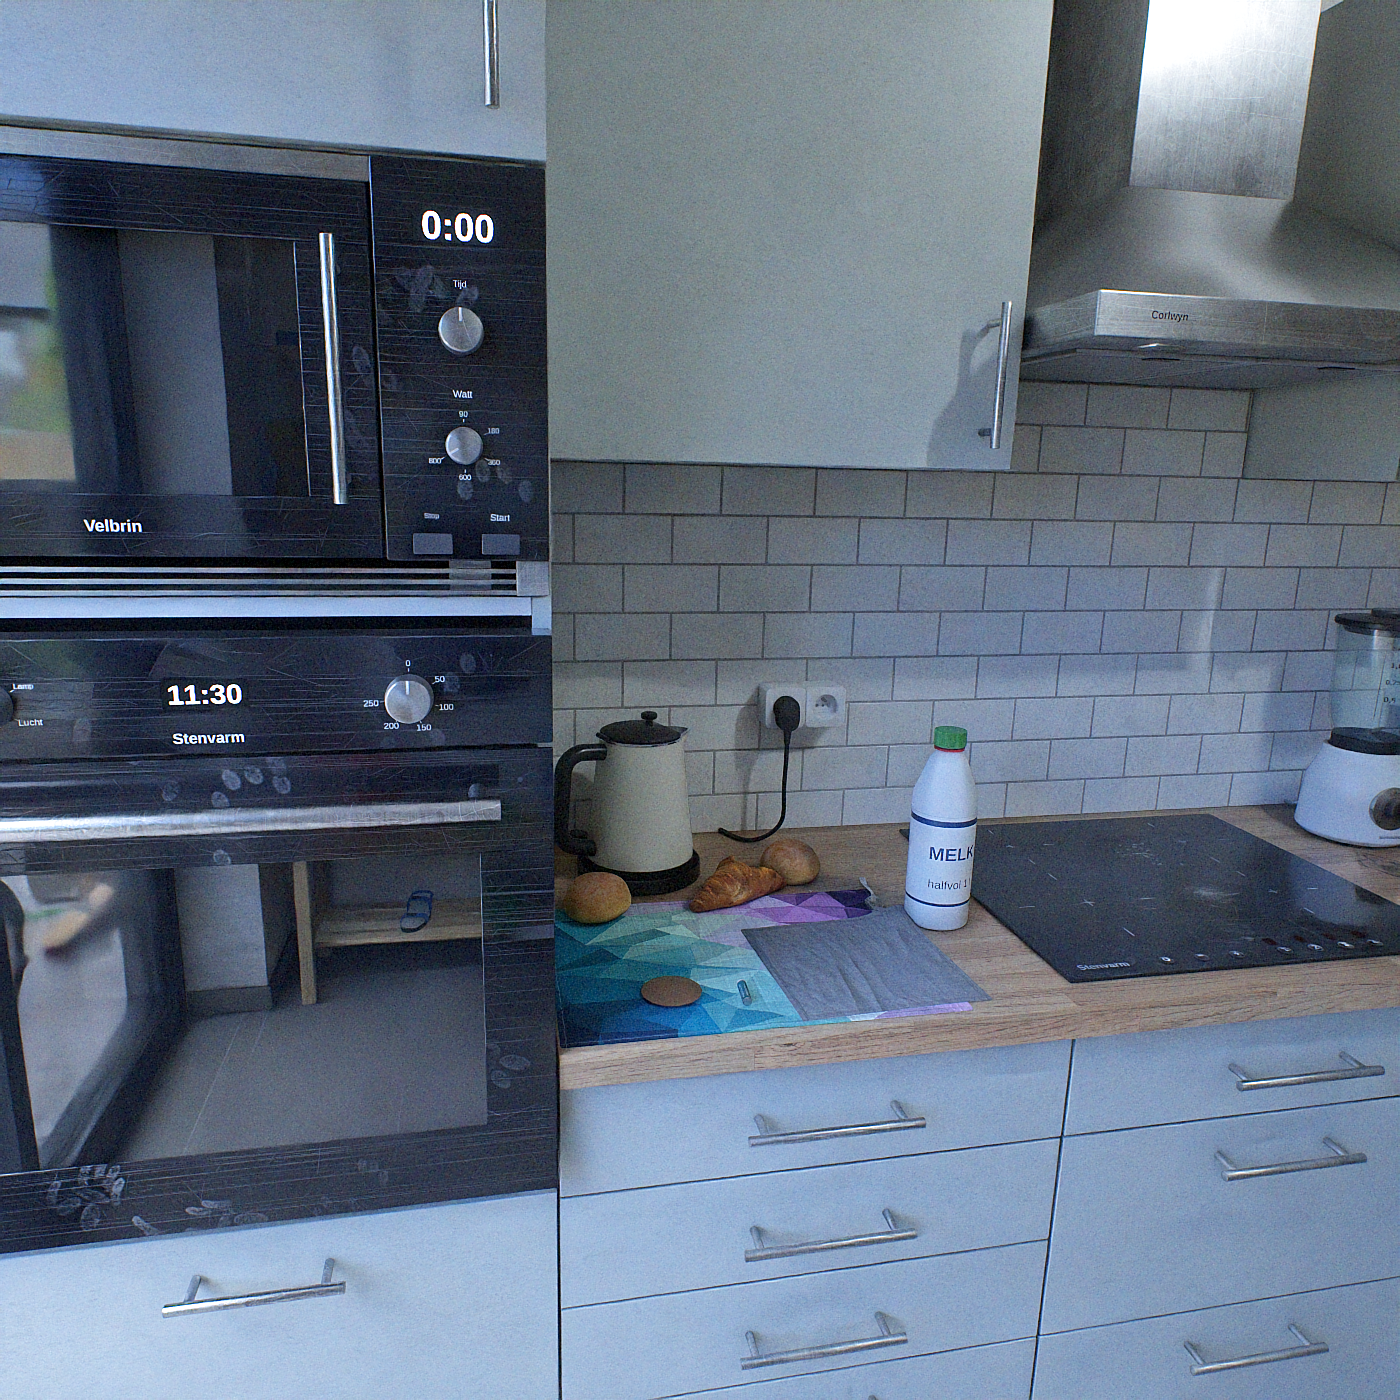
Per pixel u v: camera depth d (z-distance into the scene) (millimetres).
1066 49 1457
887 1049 1109
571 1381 1151
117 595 878
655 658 1586
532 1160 1045
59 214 799
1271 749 1862
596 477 1504
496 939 982
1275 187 1367
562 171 1107
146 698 867
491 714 930
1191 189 1344
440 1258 1078
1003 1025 1133
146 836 840
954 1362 1262
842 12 1127
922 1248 1210
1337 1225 1344
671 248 1147
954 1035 1122
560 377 1155
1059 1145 1226
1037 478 1647
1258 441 1683
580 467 1496
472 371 887
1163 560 1728
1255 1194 1300
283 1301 1004
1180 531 1721
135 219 810
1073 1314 1284
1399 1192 1353
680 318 1167
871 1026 1098
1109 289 1114
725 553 1570
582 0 1073
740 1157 1128
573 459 1198
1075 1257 1263
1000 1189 1214
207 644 867
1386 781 1643
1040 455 1639
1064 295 1192
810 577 1607
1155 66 1297
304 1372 1076
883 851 1608
